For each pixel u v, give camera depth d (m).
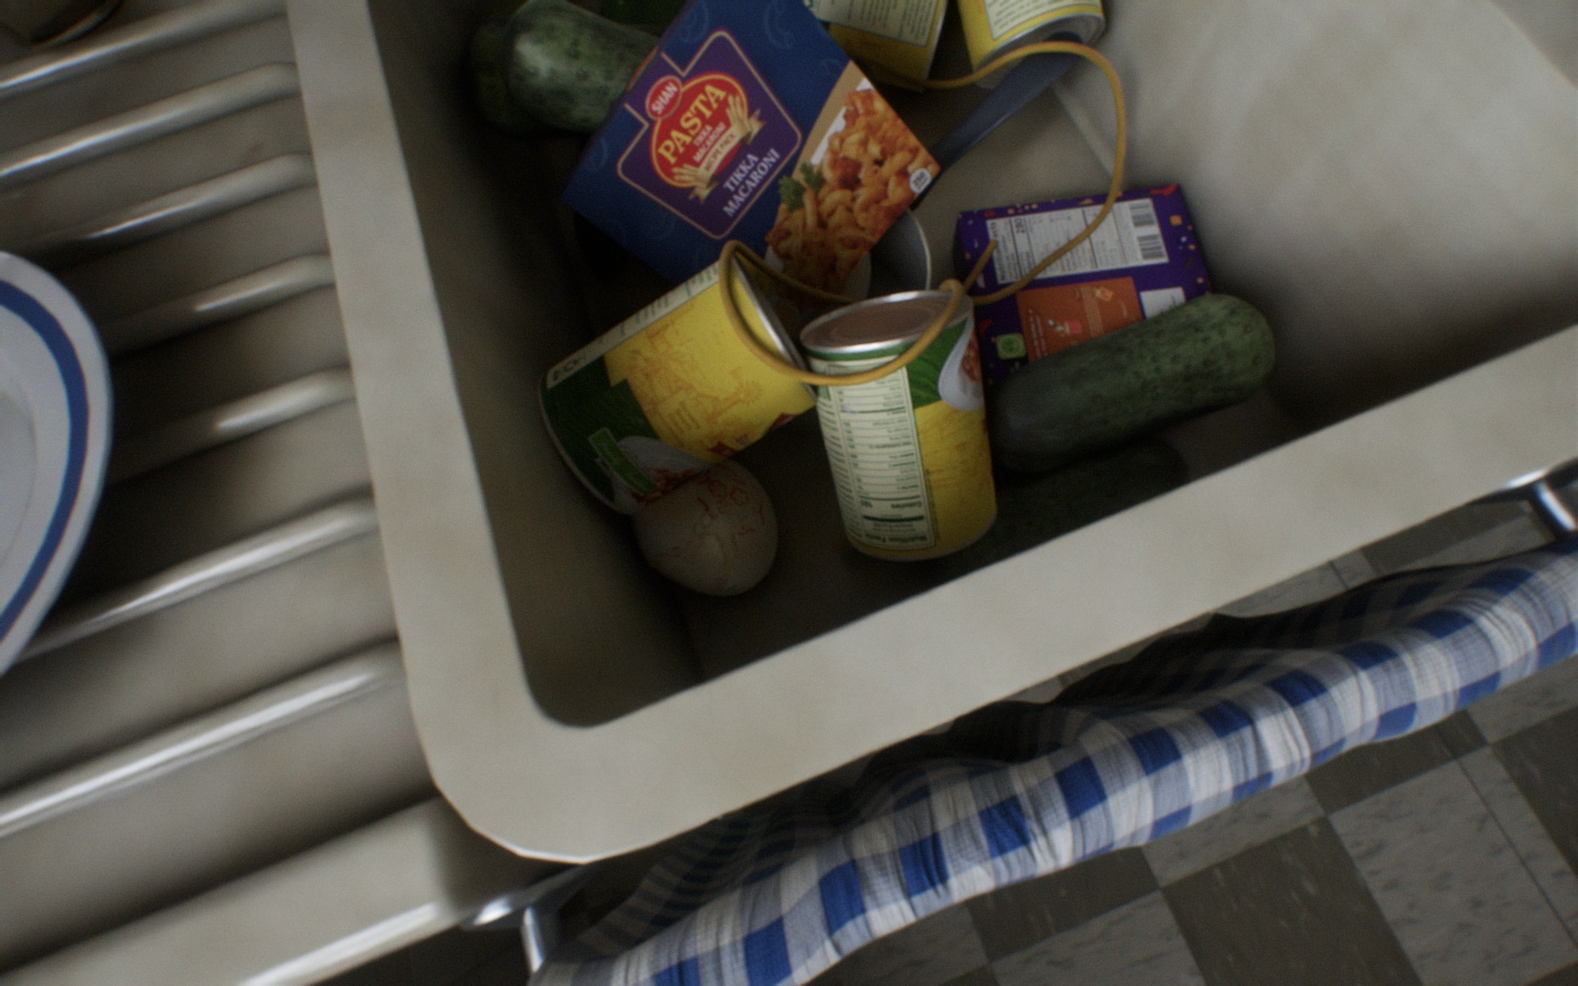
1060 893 0.936
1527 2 0.232
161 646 0.224
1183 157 0.392
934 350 0.272
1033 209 0.404
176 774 0.211
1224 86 0.348
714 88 0.297
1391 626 0.253
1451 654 0.210
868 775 0.338
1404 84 0.268
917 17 0.421
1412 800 0.938
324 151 0.253
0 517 0.225
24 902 0.201
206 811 0.207
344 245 0.239
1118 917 0.923
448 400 0.217
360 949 0.173
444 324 0.228
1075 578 0.185
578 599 0.247
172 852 0.204
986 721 0.410
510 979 0.905
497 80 0.345
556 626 0.221
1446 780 0.942
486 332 0.262
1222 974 0.895
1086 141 0.460
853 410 0.286
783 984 0.198
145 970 0.174
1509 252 0.255
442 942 0.814
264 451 0.244
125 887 0.201
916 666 0.182
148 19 0.302
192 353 0.259
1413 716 0.213
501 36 0.315
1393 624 0.252
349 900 0.175
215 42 0.310
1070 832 0.204
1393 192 0.287
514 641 0.192
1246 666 0.255
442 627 0.195
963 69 0.487
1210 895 0.922
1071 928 0.923
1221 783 0.207
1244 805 0.951
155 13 0.318
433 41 0.347
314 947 0.172
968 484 0.304
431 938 0.800
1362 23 0.274
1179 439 0.393
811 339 0.302
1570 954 0.873
